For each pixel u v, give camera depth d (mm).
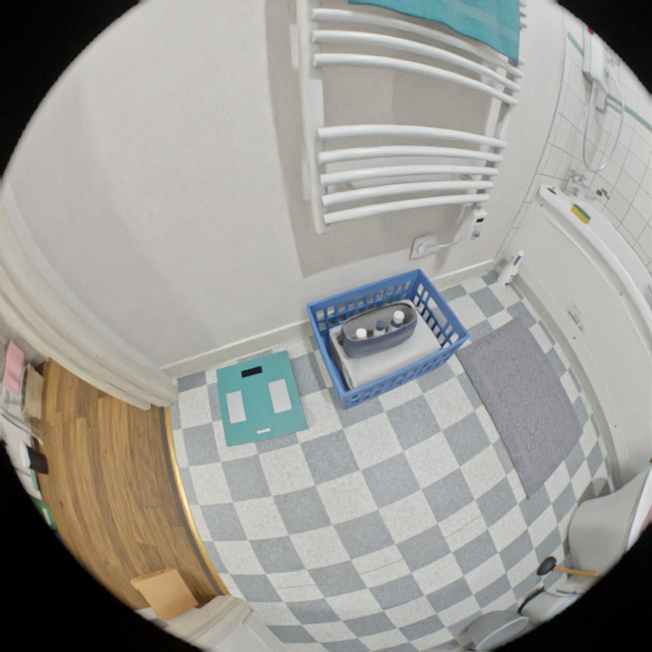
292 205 463
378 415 716
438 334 800
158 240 371
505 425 649
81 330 305
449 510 505
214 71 179
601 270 509
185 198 340
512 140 464
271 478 584
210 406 711
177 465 557
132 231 319
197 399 721
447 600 251
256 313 694
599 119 328
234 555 385
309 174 352
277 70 223
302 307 761
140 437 587
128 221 299
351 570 391
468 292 1015
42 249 157
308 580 357
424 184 425
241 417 675
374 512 525
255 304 661
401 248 713
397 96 322
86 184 179
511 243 966
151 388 574
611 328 497
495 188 622
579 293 647
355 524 501
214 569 320
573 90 243
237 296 605
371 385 562
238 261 518
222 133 280
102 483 382
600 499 249
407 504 535
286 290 668
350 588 339
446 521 482
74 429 478
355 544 456
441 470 594
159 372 669
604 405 518
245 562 374
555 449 548
